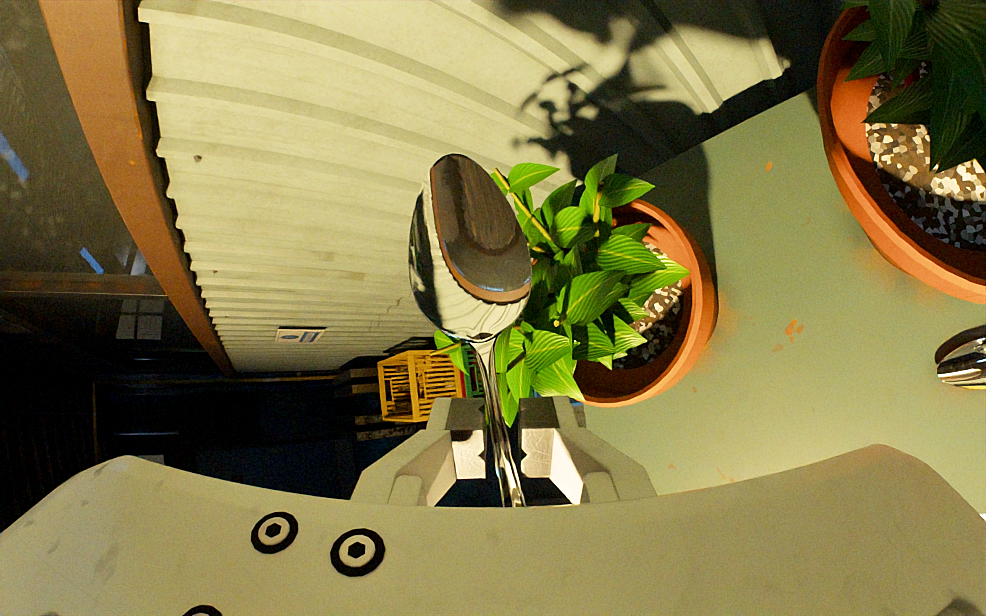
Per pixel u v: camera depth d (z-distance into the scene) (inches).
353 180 15.99
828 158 5.23
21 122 17.79
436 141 14.89
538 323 7.61
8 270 13.69
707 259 12.56
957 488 4.67
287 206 16.74
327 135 13.06
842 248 8.46
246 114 10.51
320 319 41.61
